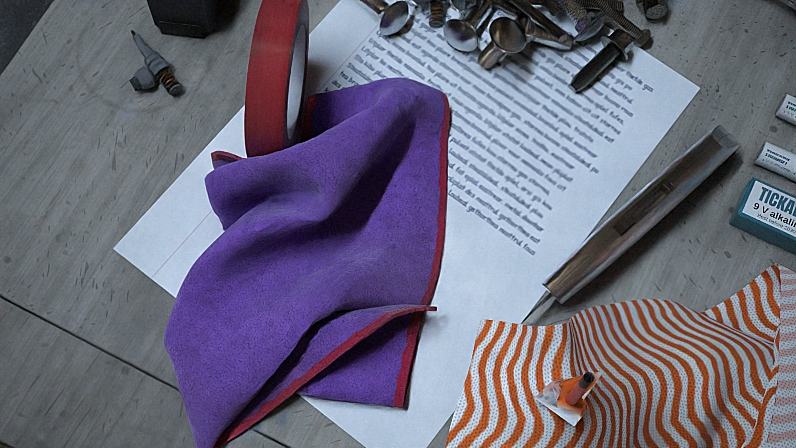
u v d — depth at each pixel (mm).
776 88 713
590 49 718
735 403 589
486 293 662
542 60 715
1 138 690
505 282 665
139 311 655
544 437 518
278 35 610
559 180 687
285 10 621
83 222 673
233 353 618
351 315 630
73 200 678
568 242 674
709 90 711
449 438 548
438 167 685
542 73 712
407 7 708
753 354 607
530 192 684
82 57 710
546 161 691
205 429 616
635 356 571
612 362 557
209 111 699
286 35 611
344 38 717
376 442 631
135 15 721
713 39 724
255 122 616
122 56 711
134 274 663
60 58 710
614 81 711
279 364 615
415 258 659
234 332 625
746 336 623
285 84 607
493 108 703
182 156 689
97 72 707
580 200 683
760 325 657
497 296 662
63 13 720
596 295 664
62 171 684
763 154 683
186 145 691
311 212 631
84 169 685
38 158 686
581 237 675
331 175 623
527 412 520
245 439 632
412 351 644
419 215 670
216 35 717
